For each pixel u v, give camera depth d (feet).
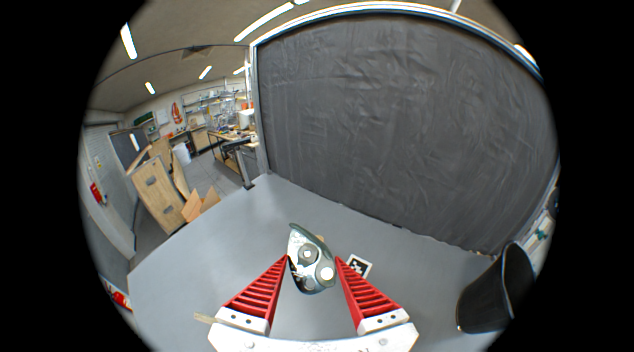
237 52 5.456
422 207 1.451
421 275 1.074
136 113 3.834
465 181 0.971
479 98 0.541
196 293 0.762
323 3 2.137
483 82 0.426
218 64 6.376
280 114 2.130
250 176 6.258
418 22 0.535
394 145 1.368
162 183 2.737
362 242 1.624
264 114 2.356
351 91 1.367
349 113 1.515
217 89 11.518
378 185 1.709
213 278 1.021
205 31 2.050
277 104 2.047
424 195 1.389
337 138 1.743
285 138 2.337
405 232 1.675
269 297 0.268
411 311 0.735
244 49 5.281
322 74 1.424
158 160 2.476
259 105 2.255
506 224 0.535
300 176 2.550
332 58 1.241
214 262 1.207
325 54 1.259
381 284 1.109
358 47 1.048
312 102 1.705
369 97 1.273
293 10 2.486
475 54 0.335
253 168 5.655
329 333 0.699
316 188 2.444
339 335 0.673
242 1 1.371
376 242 1.603
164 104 6.602
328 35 1.095
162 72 2.798
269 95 2.062
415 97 1.014
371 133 1.455
